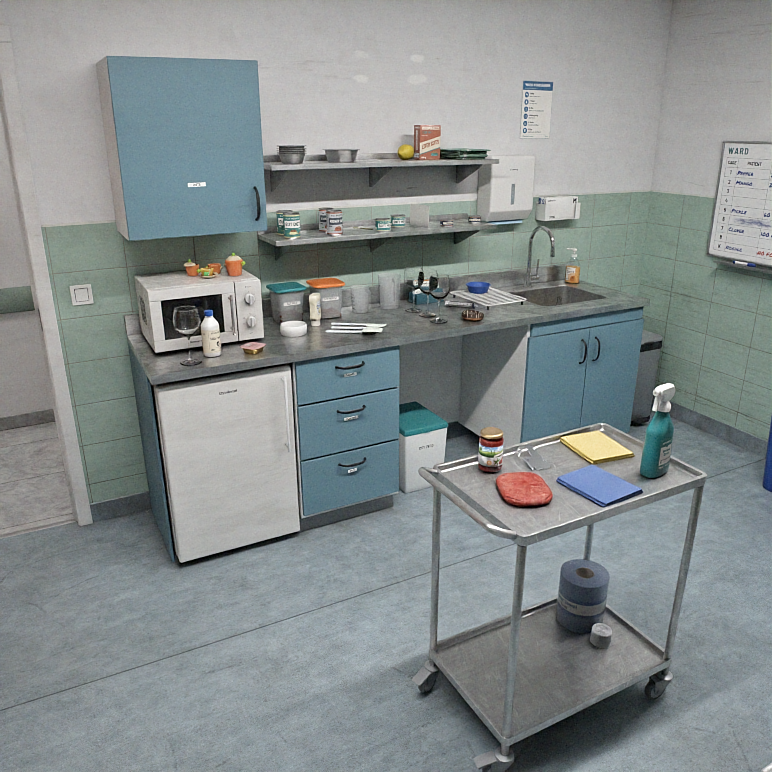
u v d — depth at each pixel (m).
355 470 3.135
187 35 2.801
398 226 3.372
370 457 3.152
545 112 3.735
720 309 3.985
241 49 2.916
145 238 2.643
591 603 2.278
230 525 2.933
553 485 1.937
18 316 4.106
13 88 2.566
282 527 3.061
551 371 3.520
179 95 2.540
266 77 3.000
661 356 4.434
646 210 4.321
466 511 1.730
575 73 3.750
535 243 3.987
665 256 4.273
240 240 3.174
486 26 3.414
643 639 2.283
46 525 3.224
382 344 2.970
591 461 2.061
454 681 2.105
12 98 2.575
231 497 2.894
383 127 3.328
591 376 3.671
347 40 3.114
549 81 3.688
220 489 2.858
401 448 3.444
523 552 1.680
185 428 2.702
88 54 2.657
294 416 2.944
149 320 2.751
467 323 3.213
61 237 2.817
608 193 4.130
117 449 3.207
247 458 2.872
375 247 3.441
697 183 3.978
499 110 3.600
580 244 4.150
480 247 3.815
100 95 2.700
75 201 2.800
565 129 3.836
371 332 3.027
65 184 2.763
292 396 2.922
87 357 3.015
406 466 3.451
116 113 2.461
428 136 3.273
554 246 3.694
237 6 2.854
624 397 3.851
